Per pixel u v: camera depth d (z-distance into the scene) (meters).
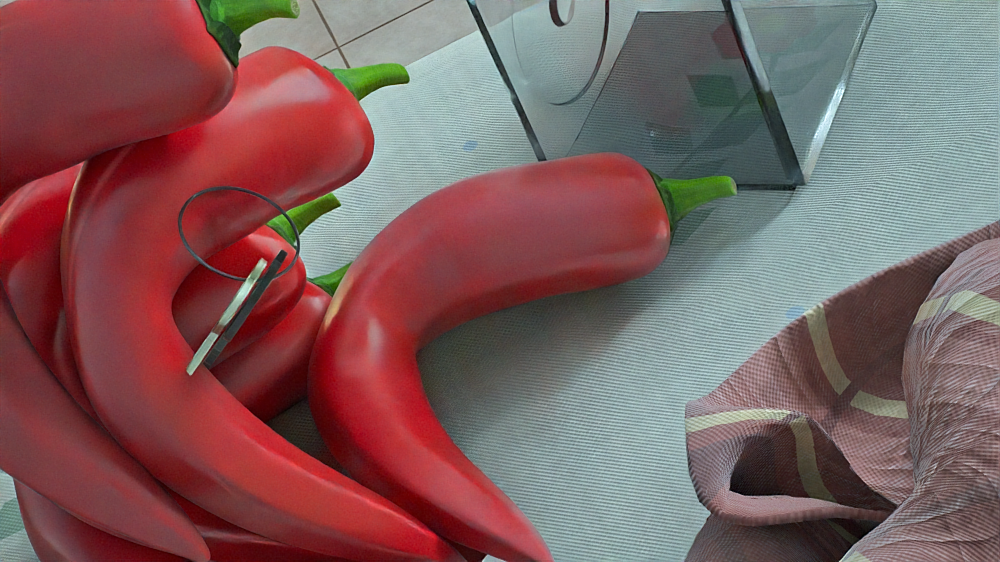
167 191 0.612
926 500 0.484
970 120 0.703
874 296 0.628
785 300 0.681
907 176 0.695
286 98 0.633
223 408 0.609
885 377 0.637
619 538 0.642
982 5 0.738
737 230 0.706
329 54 1.743
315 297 0.700
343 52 1.739
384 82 0.663
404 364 0.674
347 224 0.764
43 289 0.630
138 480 0.601
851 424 0.630
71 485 0.598
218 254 0.667
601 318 0.698
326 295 0.703
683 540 0.634
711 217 0.714
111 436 0.607
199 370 0.613
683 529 0.636
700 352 0.678
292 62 0.642
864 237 0.686
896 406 0.632
